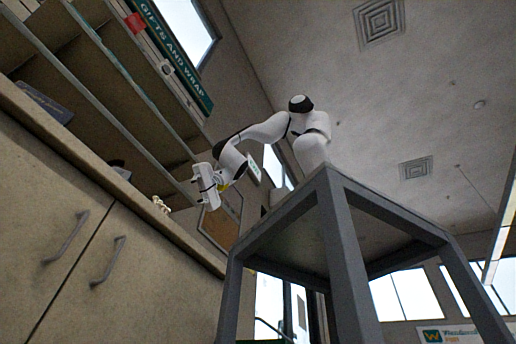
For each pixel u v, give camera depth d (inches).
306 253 28.81
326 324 141.78
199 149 59.92
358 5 129.59
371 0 127.34
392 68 150.11
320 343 123.05
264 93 167.35
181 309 25.25
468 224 247.95
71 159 19.29
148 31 62.20
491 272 197.39
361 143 190.09
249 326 67.92
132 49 44.66
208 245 61.55
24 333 14.21
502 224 155.52
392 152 193.68
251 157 102.30
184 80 70.48
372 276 28.53
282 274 30.16
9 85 16.18
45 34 35.48
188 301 26.44
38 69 29.82
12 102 16.09
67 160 19.40
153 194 44.98
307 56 149.18
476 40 136.38
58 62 29.35
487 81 150.99
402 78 153.76
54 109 25.44
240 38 145.18
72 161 19.44
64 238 17.45
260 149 123.20
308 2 130.40
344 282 12.92
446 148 187.12
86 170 20.05
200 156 70.11
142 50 44.44
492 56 141.26
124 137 36.16
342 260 13.66
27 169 16.62
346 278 12.91
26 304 14.64
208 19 115.60
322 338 126.83
